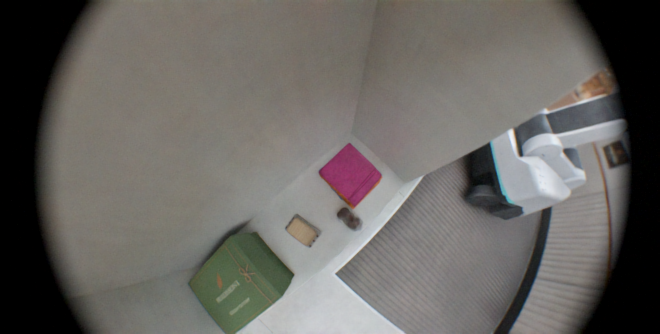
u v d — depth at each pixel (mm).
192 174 161
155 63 55
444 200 593
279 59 145
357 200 455
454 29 108
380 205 472
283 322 431
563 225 300
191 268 326
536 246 441
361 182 456
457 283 463
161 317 135
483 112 152
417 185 618
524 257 449
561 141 181
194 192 184
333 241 437
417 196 602
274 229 447
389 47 200
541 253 380
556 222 360
